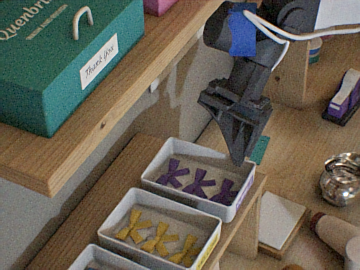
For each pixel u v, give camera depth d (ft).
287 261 4.343
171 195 3.745
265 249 4.363
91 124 2.374
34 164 2.245
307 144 5.087
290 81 5.233
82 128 2.361
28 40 2.393
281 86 5.300
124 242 3.617
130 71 2.575
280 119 5.288
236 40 3.601
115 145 4.062
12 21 2.482
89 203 3.833
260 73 3.723
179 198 3.732
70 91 2.354
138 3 2.610
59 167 2.234
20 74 2.258
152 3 2.794
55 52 2.338
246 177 3.913
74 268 3.389
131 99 2.537
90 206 3.818
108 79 2.545
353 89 5.219
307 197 4.720
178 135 4.853
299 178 4.848
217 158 3.931
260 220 4.493
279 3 3.564
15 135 2.345
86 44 2.364
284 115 5.319
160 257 3.542
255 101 3.783
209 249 3.495
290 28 3.571
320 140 5.113
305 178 4.846
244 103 3.740
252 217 4.121
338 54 5.853
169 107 4.584
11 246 3.380
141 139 4.187
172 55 2.737
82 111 2.423
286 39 3.628
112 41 2.511
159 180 3.875
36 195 3.457
